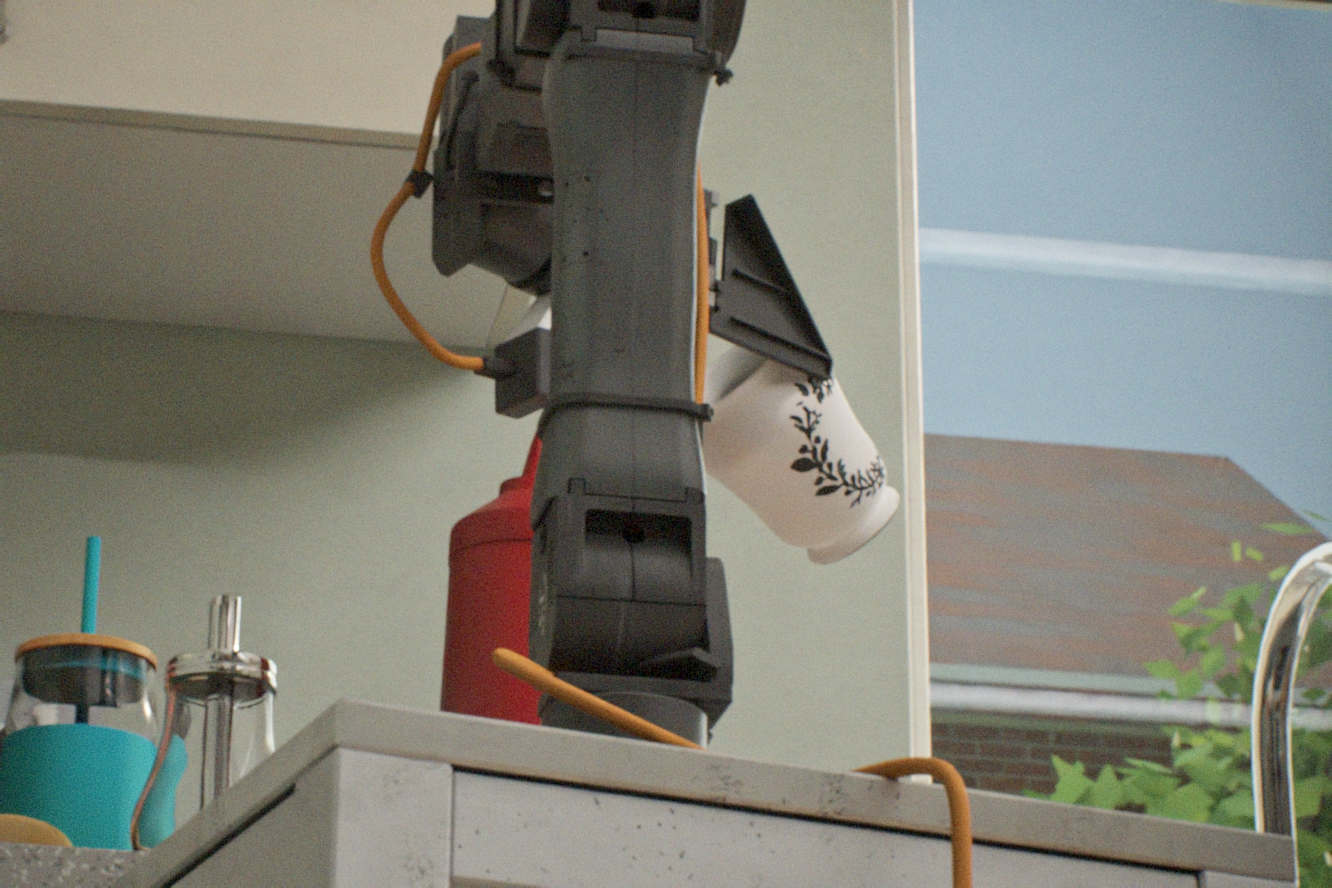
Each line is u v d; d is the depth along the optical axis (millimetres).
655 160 1348
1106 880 1138
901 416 2361
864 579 2314
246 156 2080
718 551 2308
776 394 1754
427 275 2230
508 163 1632
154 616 2241
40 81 2030
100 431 2281
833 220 2407
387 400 2316
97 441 2279
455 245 1685
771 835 1097
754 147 2420
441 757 1062
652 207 1342
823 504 1768
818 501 1768
